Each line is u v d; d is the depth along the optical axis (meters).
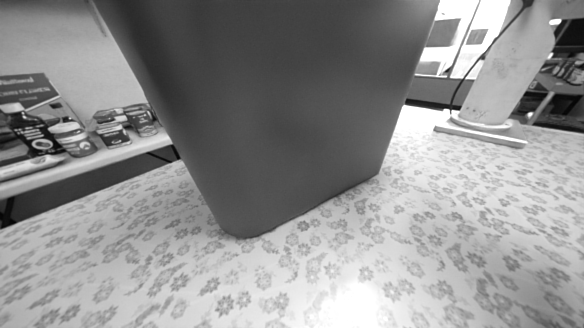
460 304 0.163
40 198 1.006
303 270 0.192
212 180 0.161
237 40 0.107
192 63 0.104
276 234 0.229
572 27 1.606
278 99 0.141
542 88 1.846
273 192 0.195
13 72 0.814
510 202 0.264
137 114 0.786
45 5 0.813
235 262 0.201
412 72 0.217
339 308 0.163
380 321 0.155
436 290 0.173
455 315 0.157
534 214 0.244
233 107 0.126
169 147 1.395
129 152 0.747
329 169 0.229
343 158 0.234
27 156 0.660
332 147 0.210
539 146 0.398
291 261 0.200
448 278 0.181
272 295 0.173
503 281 0.178
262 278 0.186
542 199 0.267
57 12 0.841
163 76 0.108
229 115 0.128
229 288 0.179
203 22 0.095
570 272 0.183
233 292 0.176
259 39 0.113
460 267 0.190
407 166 0.347
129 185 0.321
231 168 0.154
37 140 0.672
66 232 0.240
